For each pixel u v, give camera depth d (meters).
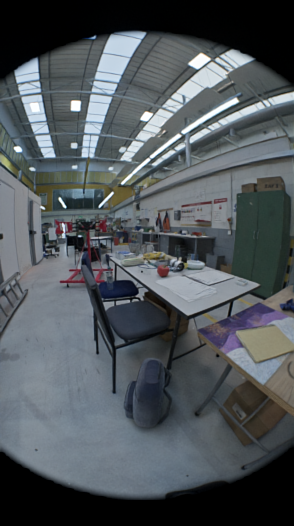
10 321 1.408
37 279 2.956
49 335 1.328
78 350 1.194
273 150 1.711
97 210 15.113
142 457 0.387
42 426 0.459
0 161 4.838
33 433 0.388
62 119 6.172
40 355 1.041
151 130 8.503
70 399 0.710
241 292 0.738
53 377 0.856
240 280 0.871
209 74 2.896
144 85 4.218
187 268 1.217
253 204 2.073
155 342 1.366
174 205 4.958
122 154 12.639
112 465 0.326
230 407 0.552
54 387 0.772
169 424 0.591
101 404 0.717
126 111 6.375
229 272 2.909
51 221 13.450
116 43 1.490
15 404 0.526
